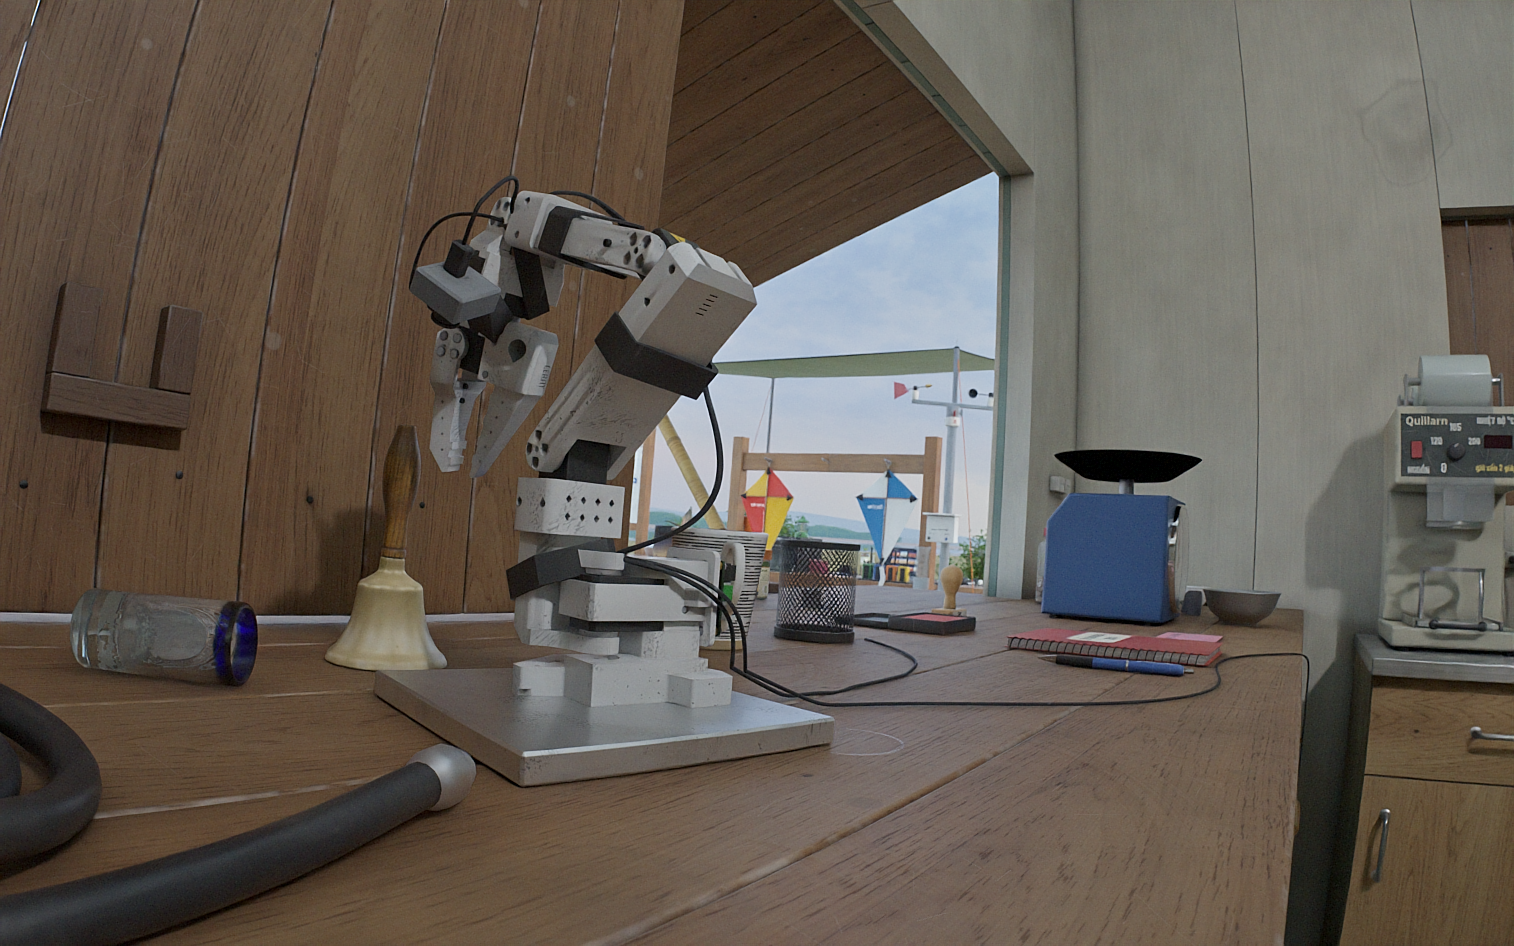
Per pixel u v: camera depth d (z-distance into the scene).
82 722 0.305
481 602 0.835
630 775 0.358
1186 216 2.202
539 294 0.530
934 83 1.644
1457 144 1.822
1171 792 0.366
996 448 2.003
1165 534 1.307
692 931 0.214
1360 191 1.954
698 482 1.715
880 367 5.778
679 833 0.291
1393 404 1.877
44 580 0.498
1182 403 2.168
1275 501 2.014
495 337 0.512
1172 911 0.233
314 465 0.684
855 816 0.325
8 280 0.474
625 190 0.997
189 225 0.583
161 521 0.573
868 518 4.825
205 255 0.596
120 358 0.546
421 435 0.776
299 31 0.646
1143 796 0.361
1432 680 1.325
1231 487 2.078
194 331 0.573
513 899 0.221
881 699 0.587
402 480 0.555
